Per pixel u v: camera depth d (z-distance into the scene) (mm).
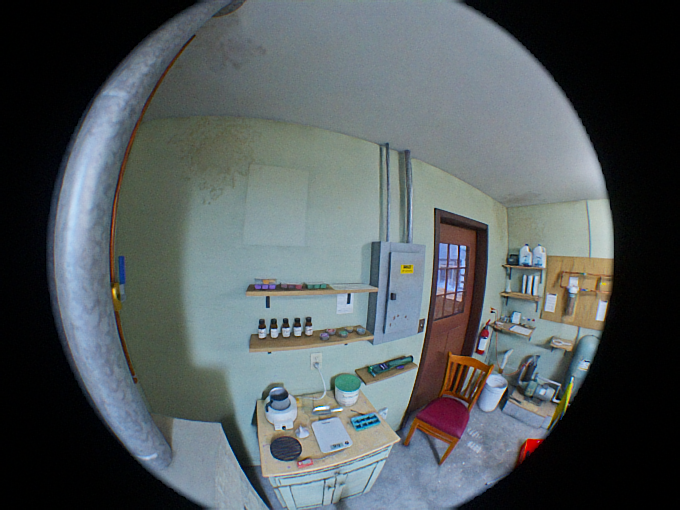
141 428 104
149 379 595
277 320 864
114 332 133
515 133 568
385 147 1020
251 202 808
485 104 487
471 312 1618
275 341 774
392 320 961
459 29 196
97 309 107
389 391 1144
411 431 1022
